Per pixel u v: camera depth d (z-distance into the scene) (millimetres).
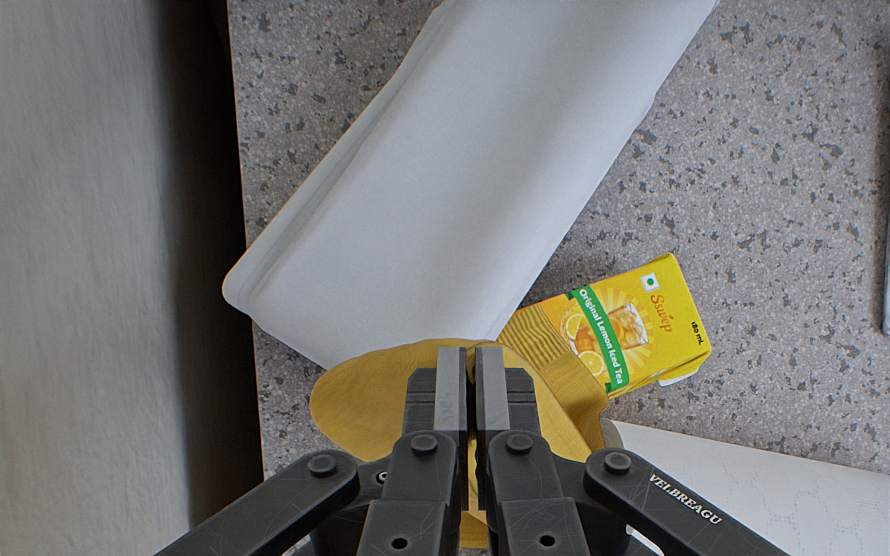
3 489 176
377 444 214
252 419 526
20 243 195
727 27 362
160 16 358
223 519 102
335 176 285
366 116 285
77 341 227
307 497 106
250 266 282
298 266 268
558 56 253
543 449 119
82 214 239
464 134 260
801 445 369
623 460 115
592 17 250
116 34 289
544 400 183
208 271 419
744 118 363
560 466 123
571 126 245
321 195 284
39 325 202
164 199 338
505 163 253
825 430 372
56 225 219
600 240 343
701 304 356
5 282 185
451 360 142
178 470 328
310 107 311
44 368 203
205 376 393
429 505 99
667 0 242
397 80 286
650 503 110
